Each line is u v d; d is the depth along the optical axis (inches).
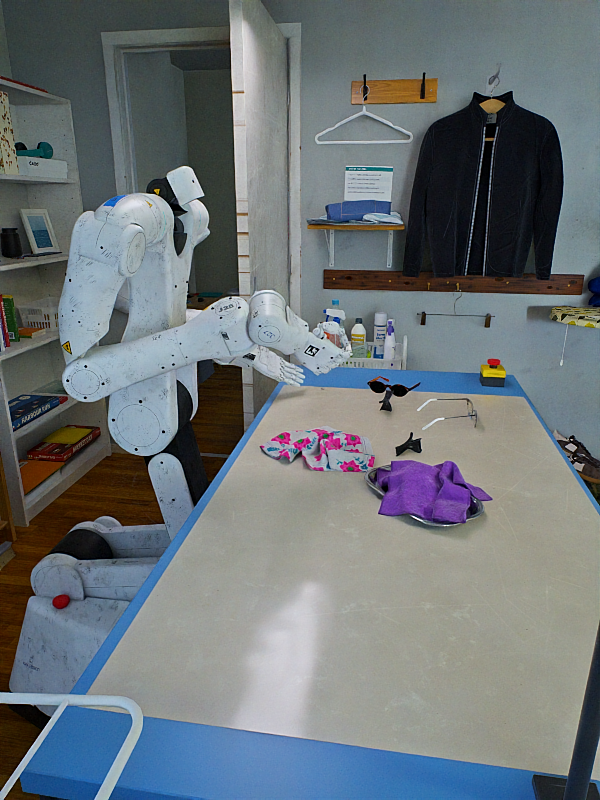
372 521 41.39
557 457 51.85
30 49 103.49
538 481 47.37
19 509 97.19
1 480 90.12
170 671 28.12
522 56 91.47
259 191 82.15
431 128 92.23
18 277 108.68
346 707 26.13
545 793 21.87
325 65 96.49
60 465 108.56
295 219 104.91
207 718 25.56
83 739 24.59
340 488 46.17
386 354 99.48
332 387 71.45
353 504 43.72
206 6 96.62
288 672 28.07
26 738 59.44
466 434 56.98
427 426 57.74
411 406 64.81
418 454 52.43
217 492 45.51
